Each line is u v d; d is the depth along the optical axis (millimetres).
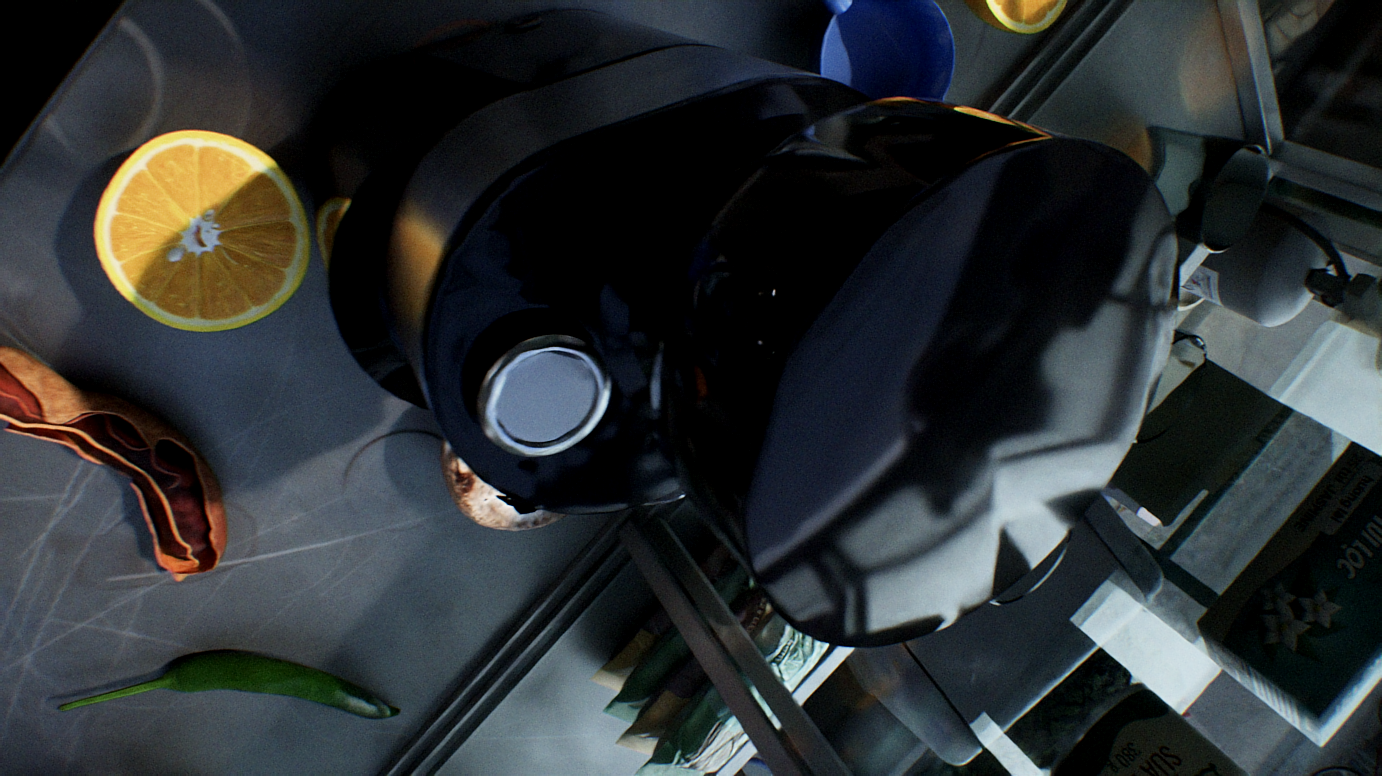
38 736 395
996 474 187
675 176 211
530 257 205
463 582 479
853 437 158
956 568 197
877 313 146
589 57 266
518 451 218
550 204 201
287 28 313
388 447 418
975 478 183
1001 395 174
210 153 290
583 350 213
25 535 350
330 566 433
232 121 319
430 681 503
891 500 173
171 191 289
